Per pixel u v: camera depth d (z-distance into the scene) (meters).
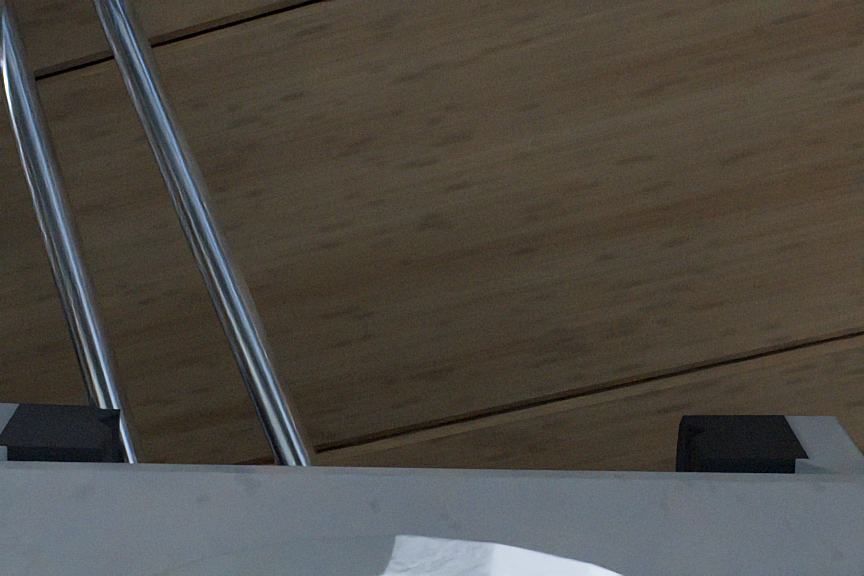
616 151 0.223
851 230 0.220
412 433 0.236
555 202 0.225
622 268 0.226
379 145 0.227
